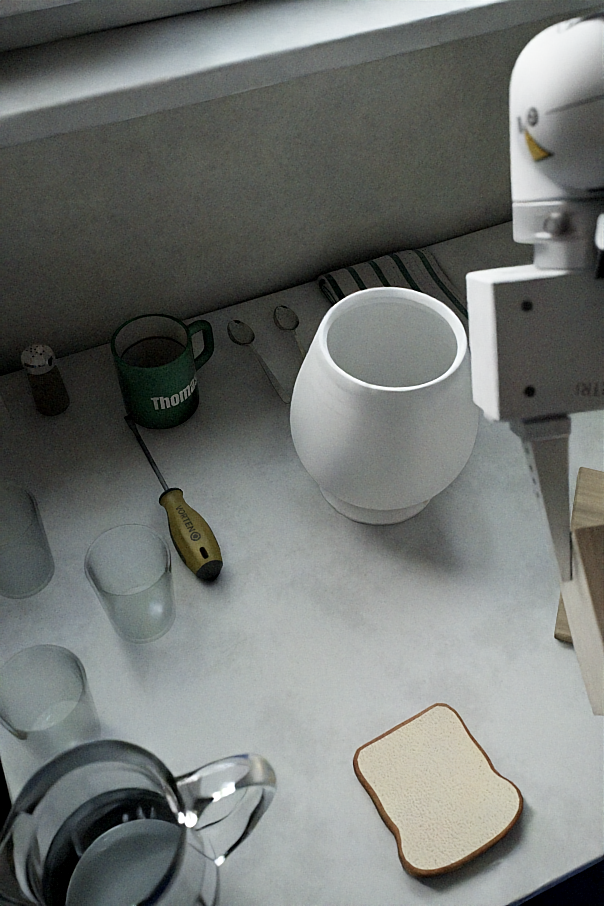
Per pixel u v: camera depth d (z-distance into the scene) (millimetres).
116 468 915
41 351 898
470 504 886
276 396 976
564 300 467
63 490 898
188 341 894
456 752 719
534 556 849
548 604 817
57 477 908
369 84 924
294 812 703
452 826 684
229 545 857
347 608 815
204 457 924
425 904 662
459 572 838
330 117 934
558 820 699
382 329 851
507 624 805
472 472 911
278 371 999
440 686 768
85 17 757
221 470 913
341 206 1031
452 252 1126
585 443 934
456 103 991
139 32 773
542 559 847
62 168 848
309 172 975
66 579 834
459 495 893
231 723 748
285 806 706
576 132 392
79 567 842
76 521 875
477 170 1080
